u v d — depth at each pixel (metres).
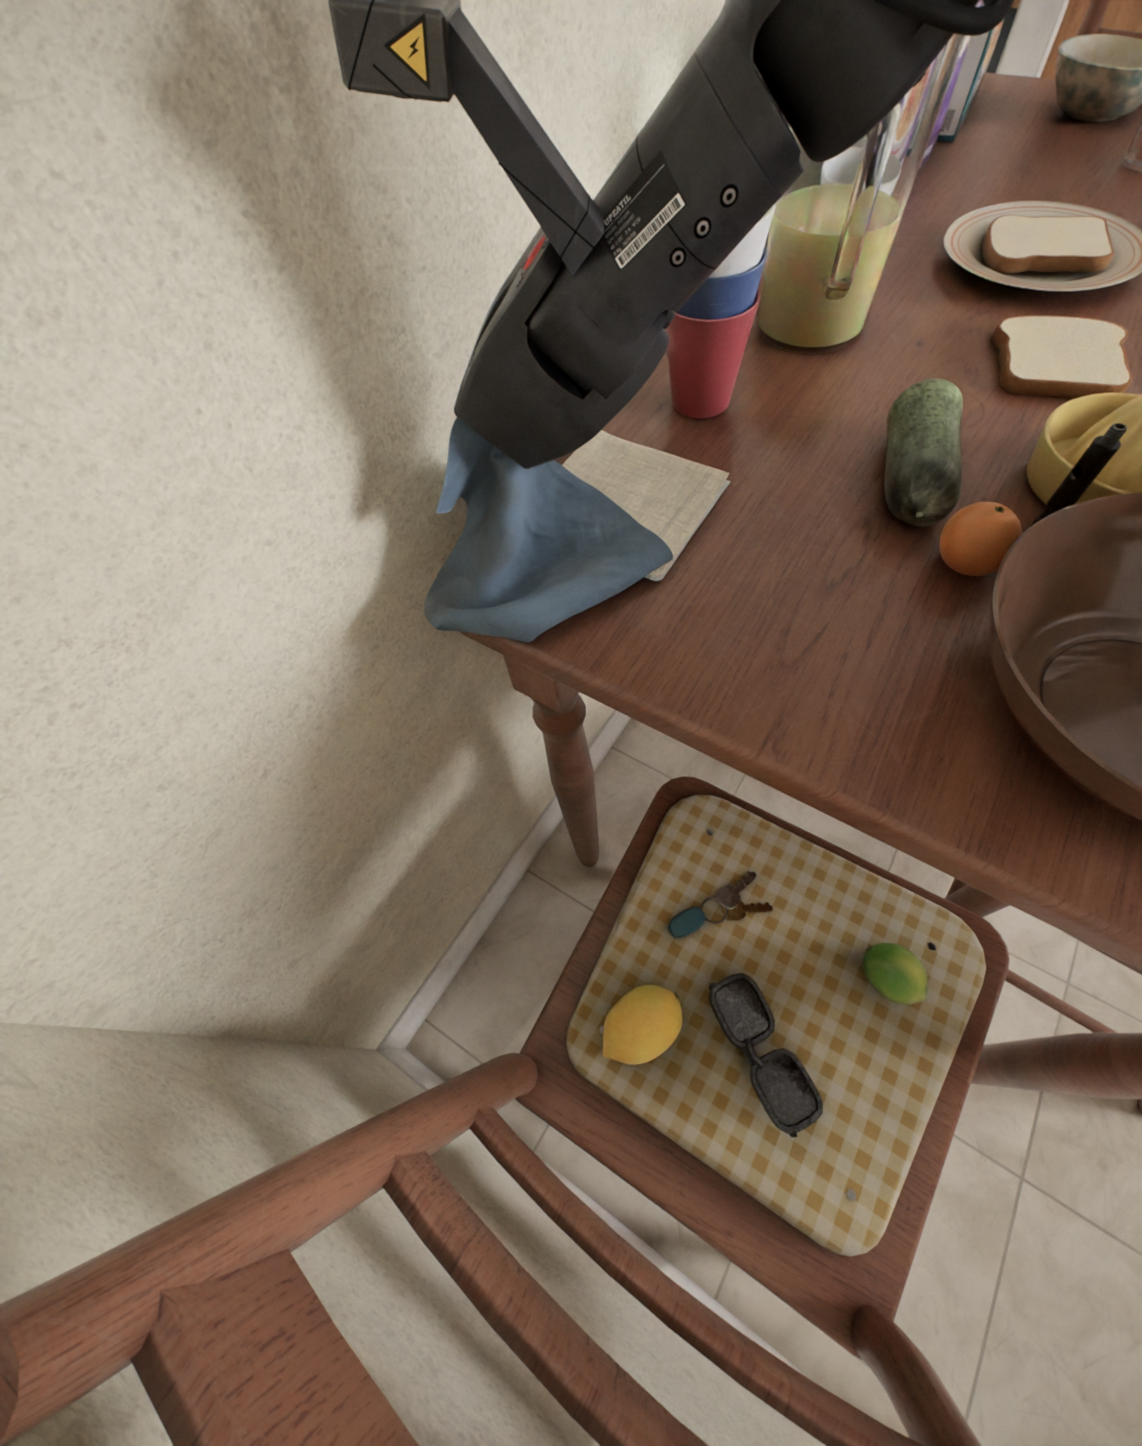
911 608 0.434
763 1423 0.578
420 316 0.405
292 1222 0.209
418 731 0.630
